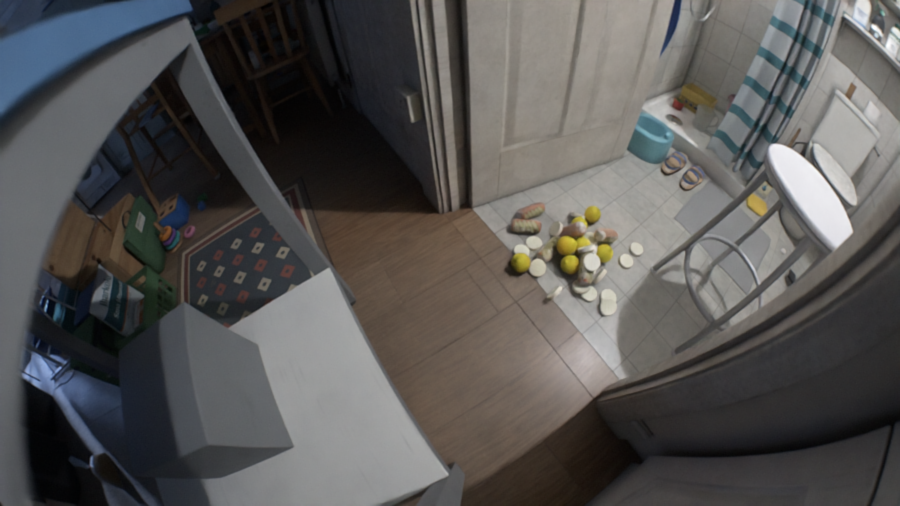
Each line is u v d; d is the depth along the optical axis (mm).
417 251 1019
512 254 990
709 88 1414
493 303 891
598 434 630
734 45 1067
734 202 535
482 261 981
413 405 723
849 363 86
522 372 760
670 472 338
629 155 1272
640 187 1144
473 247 1015
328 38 1439
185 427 261
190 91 282
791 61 488
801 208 301
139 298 773
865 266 78
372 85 1141
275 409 495
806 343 139
